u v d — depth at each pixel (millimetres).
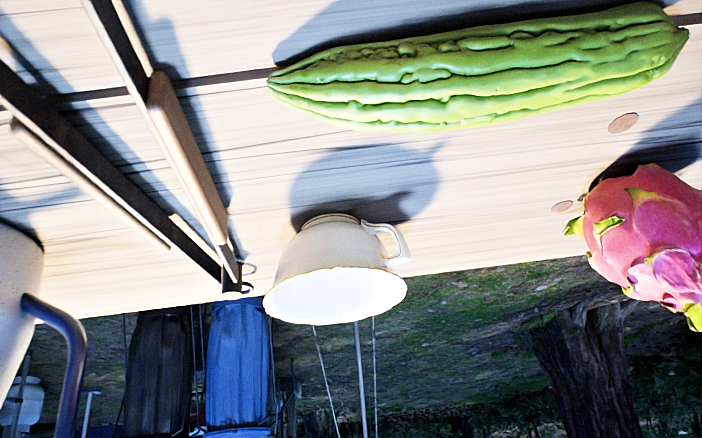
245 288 431
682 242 255
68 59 191
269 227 334
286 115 235
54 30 179
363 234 306
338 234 298
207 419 2277
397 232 290
